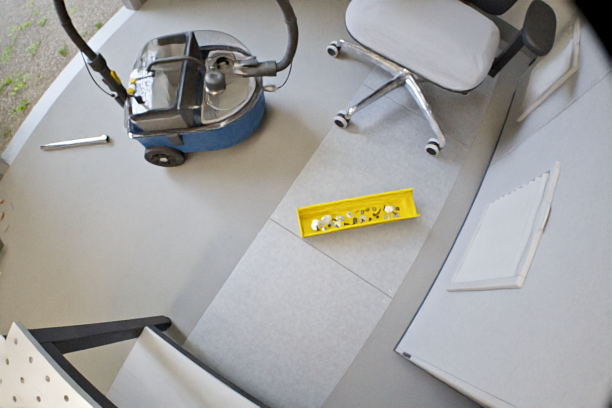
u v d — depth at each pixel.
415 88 1.095
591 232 0.354
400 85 1.131
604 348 0.237
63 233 1.254
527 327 0.413
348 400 1.012
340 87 1.257
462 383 0.498
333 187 1.168
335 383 1.028
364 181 1.162
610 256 0.292
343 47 1.301
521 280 0.491
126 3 1.466
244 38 1.364
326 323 1.074
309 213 1.110
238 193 1.203
